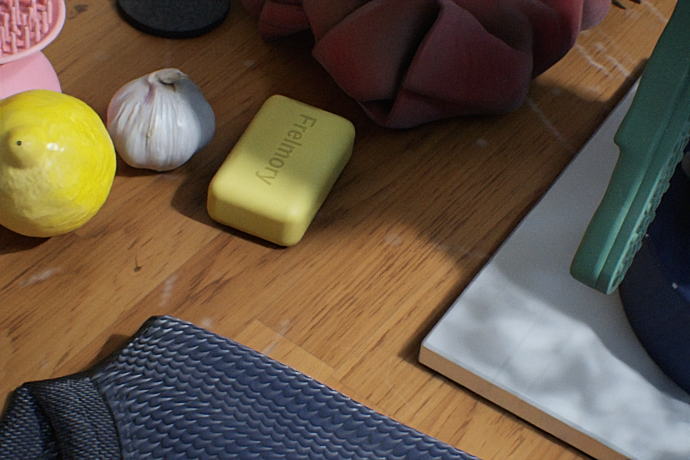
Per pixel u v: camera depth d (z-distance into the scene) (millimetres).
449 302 799
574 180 845
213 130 828
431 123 884
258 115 835
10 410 722
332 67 841
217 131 860
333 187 843
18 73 799
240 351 723
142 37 903
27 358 747
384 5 818
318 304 789
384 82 835
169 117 805
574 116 901
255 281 794
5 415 721
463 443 744
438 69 834
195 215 818
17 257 786
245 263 801
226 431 688
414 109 850
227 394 703
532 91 911
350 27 828
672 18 413
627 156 423
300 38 918
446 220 836
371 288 800
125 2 910
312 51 854
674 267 747
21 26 778
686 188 782
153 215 815
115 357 731
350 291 797
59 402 717
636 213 425
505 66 851
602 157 859
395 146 869
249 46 908
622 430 740
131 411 700
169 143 807
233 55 902
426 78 833
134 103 808
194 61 895
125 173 832
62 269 785
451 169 862
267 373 715
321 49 845
